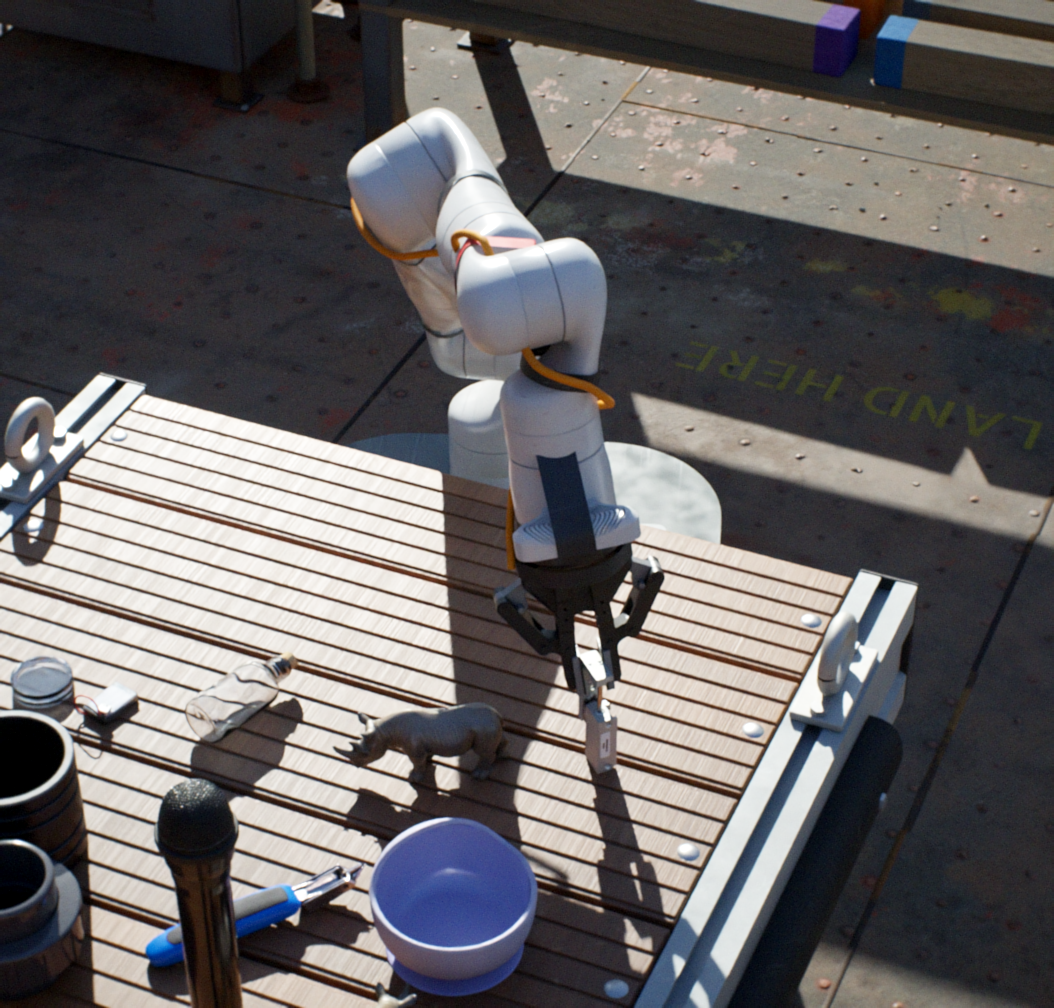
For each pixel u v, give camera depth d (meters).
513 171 3.855
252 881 1.833
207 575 2.116
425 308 2.218
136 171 3.861
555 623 1.881
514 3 3.717
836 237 3.696
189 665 2.027
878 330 3.498
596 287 1.723
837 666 1.947
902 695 2.166
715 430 3.310
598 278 1.726
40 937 1.710
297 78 4.033
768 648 2.037
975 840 2.706
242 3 3.904
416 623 2.068
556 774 1.924
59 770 1.795
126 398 2.322
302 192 3.807
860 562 3.088
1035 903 2.632
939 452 3.269
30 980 1.715
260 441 2.269
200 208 3.772
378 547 2.145
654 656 2.030
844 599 2.094
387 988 1.751
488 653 2.034
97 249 3.681
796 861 1.894
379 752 1.899
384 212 1.979
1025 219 3.734
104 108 4.022
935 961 2.569
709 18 3.587
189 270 3.633
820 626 2.059
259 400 3.371
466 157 1.925
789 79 3.550
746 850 1.871
